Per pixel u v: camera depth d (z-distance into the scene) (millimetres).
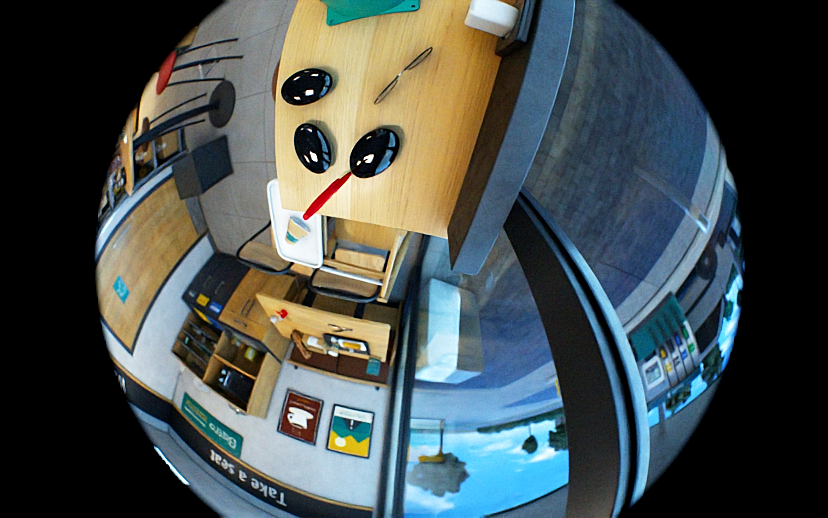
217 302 1417
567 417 92
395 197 319
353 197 321
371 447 1350
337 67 177
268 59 624
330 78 177
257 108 888
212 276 1595
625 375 71
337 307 2008
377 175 294
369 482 1040
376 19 125
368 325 1224
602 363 85
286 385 1574
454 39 149
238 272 1779
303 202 327
